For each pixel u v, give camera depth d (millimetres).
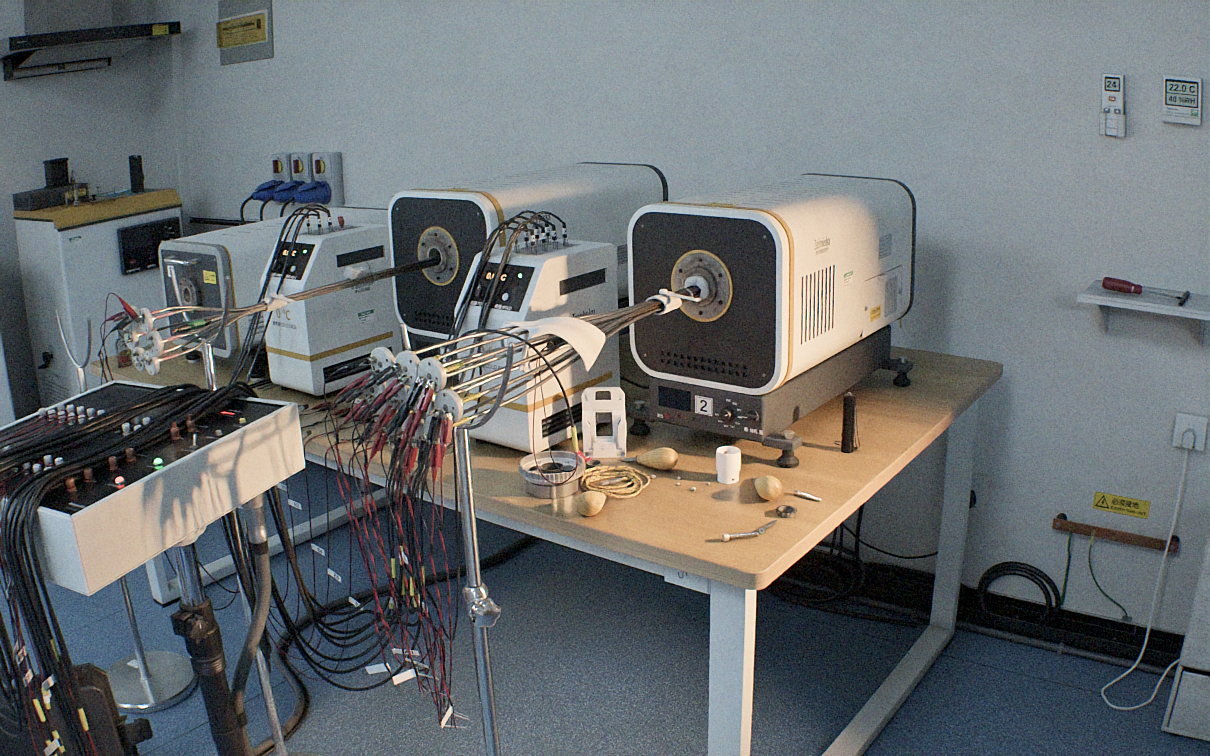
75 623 2817
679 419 2005
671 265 1925
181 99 4584
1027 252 2500
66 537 1188
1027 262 2507
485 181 2444
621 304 2659
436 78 3562
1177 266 2266
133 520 1283
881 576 2897
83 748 1268
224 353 2480
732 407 1925
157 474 1325
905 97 2593
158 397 1596
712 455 1970
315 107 3999
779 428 1952
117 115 4555
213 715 1495
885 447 1977
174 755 2234
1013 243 2517
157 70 4600
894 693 2404
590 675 2635
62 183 4063
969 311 2636
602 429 2127
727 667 1644
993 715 2347
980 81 2459
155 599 2971
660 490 1816
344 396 1390
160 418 1504
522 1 3254
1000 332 2597
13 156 4125
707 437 2065
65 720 1276
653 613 2943
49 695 1324
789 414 1979
